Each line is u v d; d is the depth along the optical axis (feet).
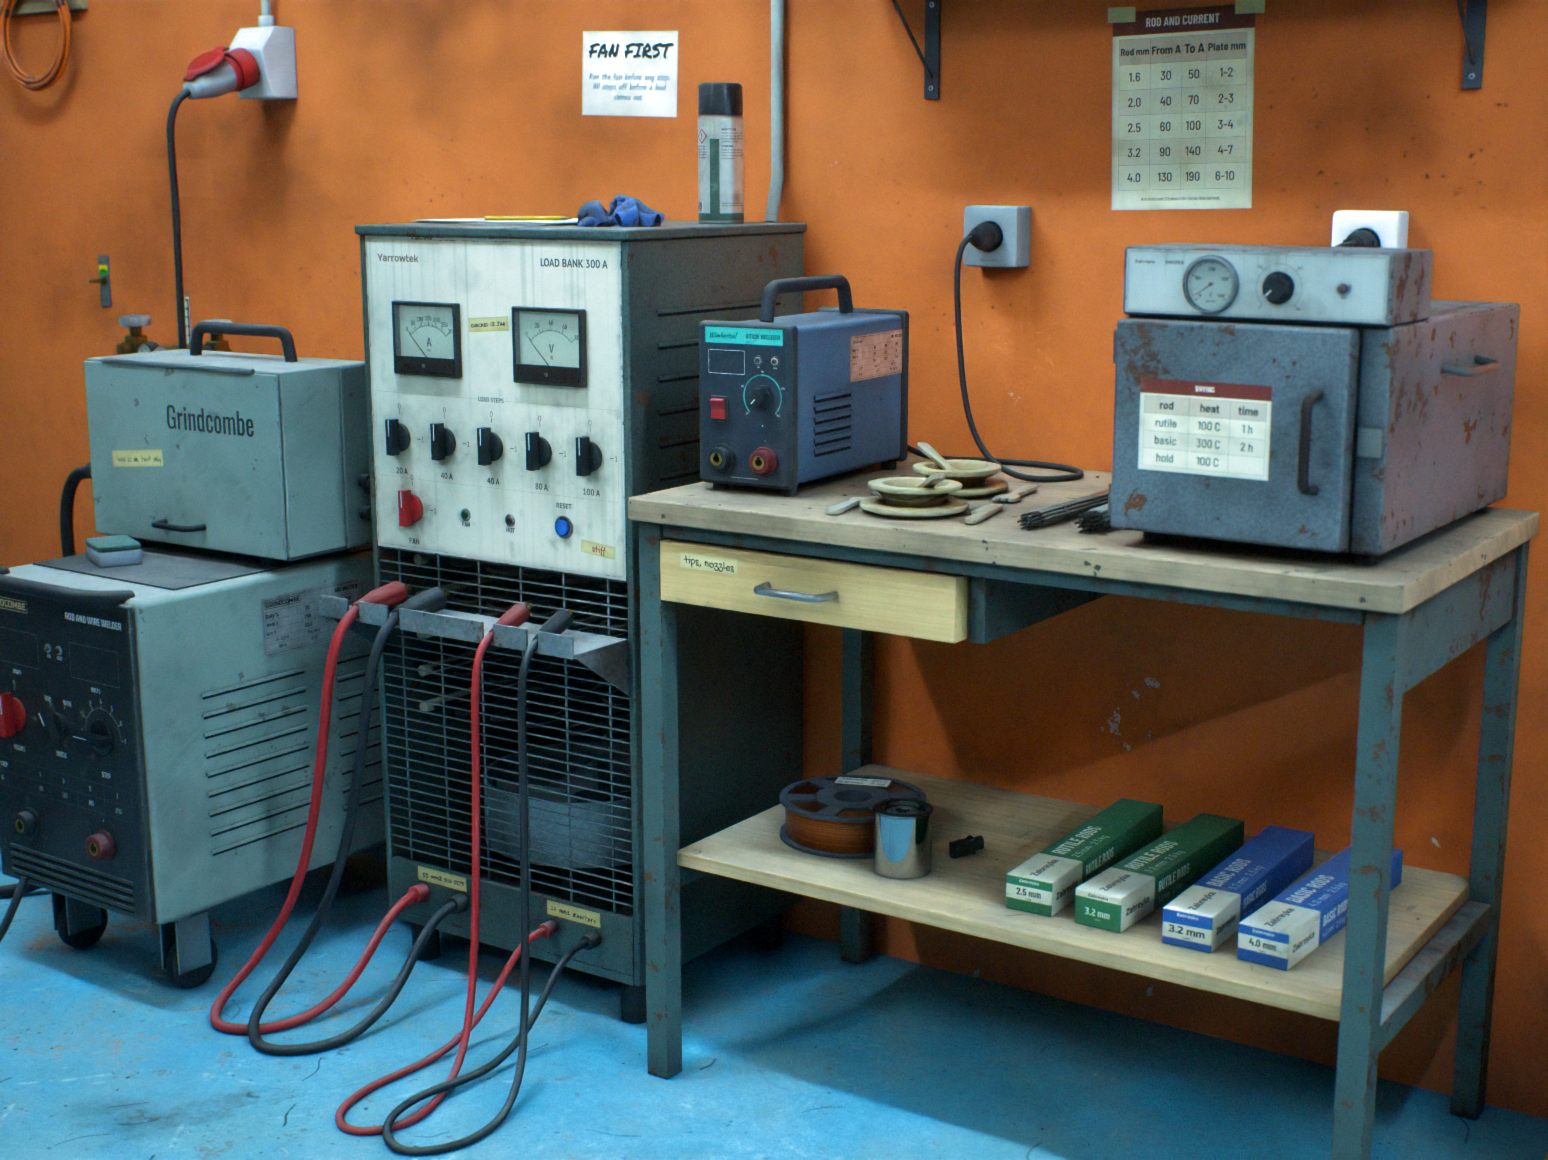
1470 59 7.907
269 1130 8.431
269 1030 9.367
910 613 7.763
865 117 9.558
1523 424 8.081
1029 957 9.847
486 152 10.930
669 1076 8.917
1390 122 8.173
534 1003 9.732
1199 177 8.670
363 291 9.579
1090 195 8.976
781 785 10.152
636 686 9.051
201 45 12.058
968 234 8.982
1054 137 9.026
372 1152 8.245
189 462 9.994
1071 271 9.092
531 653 8.787
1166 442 7.107
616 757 10.690
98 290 12.997
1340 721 8.736
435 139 11.123
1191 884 8.320
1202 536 7.092
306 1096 8.744
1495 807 8.223
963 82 9.234
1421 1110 8.599
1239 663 8.958
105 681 9.353
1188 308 7.036
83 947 10.392
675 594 8.404
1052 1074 8.962
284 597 9.891
